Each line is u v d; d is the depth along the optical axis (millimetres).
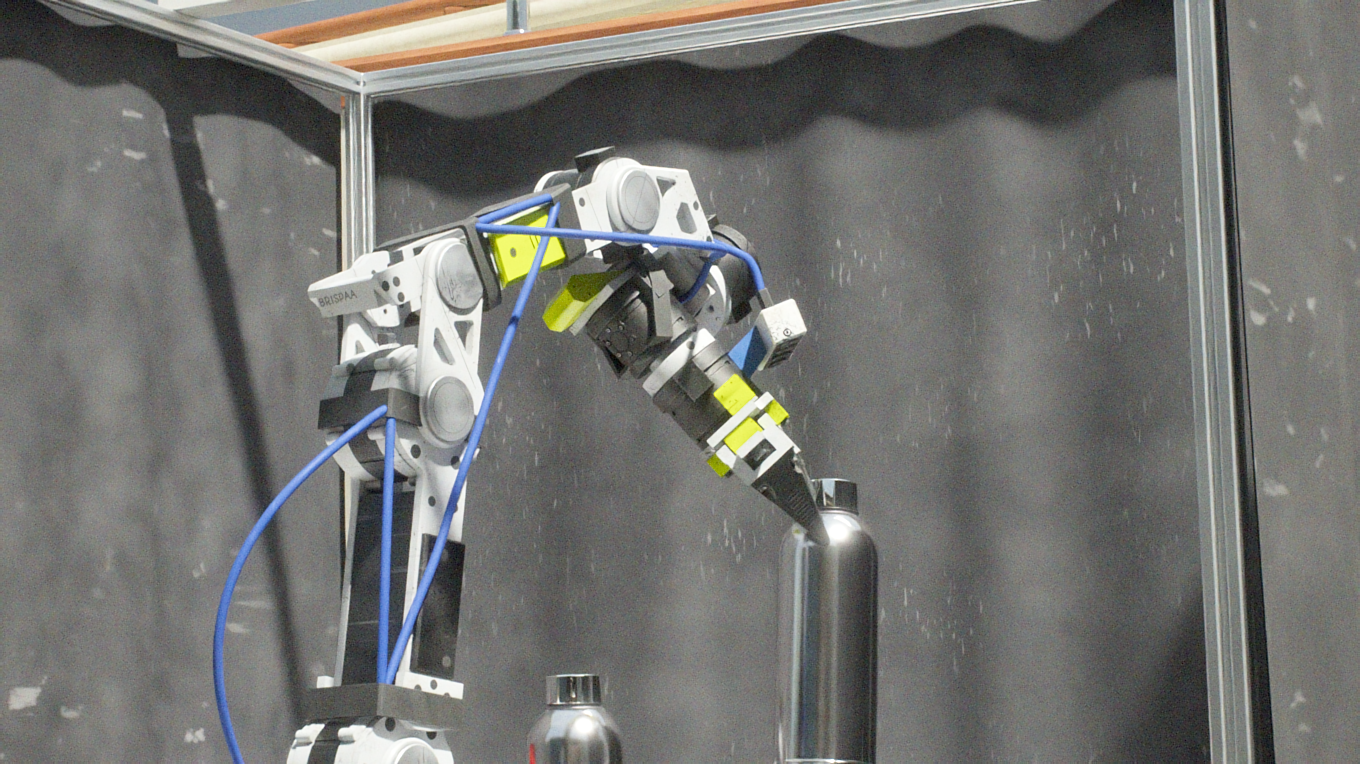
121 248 2560
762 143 2701
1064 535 2547
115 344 2543
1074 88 2577
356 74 2852
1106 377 2538
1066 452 2553
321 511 2808
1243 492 1533
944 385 2601
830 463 2632
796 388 2661
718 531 2682
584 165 2093
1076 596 2538
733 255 2143
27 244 2454
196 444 2638
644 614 2699
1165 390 2505
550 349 2779
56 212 2495
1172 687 2478
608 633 2717
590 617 2728
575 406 2757
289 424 2761
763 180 2697
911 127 2638
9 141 2448
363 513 1948
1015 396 2568
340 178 2882
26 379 2439
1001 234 2587
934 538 2592
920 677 2585
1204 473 1530
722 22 2694
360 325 1979
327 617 2807
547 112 2803
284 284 2770
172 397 2618
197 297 2657
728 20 2692
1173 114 2526
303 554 2773
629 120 2757
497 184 2824
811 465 2644
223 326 2679
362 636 1923
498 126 2829
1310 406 1614
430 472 1923
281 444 2742
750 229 2698
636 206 2080
